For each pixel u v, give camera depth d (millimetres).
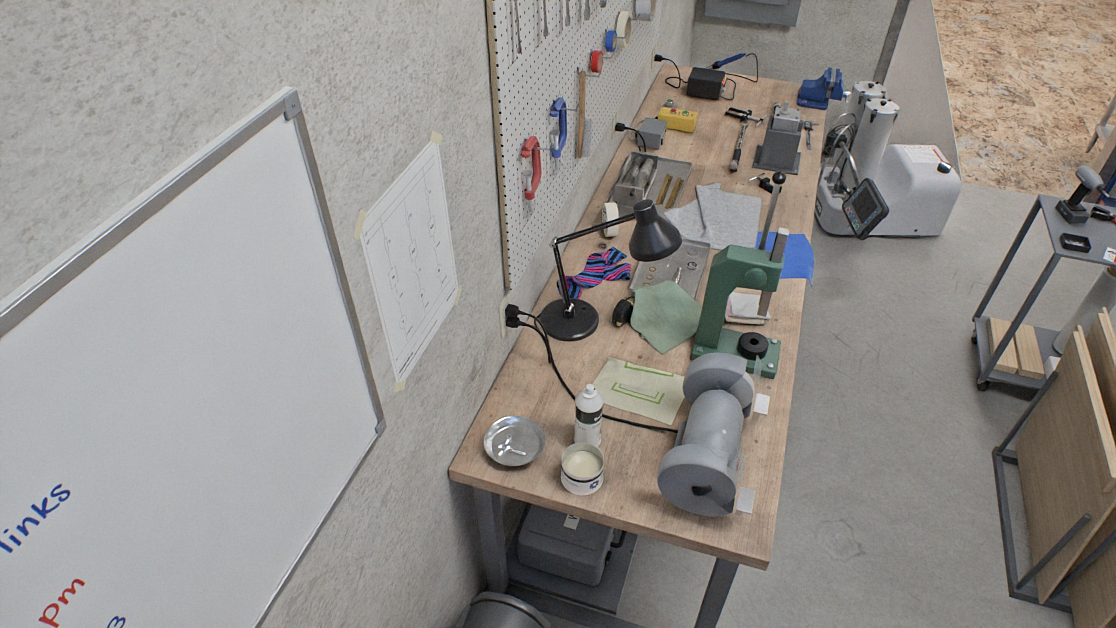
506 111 1483
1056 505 2302
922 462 2781
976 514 2611
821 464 2775
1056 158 4473
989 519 2595
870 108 3405
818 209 3915
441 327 1471
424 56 1148
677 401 1838
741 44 4090
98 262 632
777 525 2581
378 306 1187
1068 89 5204
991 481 2715
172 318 734
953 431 2891
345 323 1074
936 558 2483
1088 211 2666
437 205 1320
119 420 694
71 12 566
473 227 1518
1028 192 4183
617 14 2203
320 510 1125
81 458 659
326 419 1082
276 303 899
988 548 2510
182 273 733
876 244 3802
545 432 1768
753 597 2384
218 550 893
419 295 1332
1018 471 2748
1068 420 2308
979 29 6027
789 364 1937
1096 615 2126
